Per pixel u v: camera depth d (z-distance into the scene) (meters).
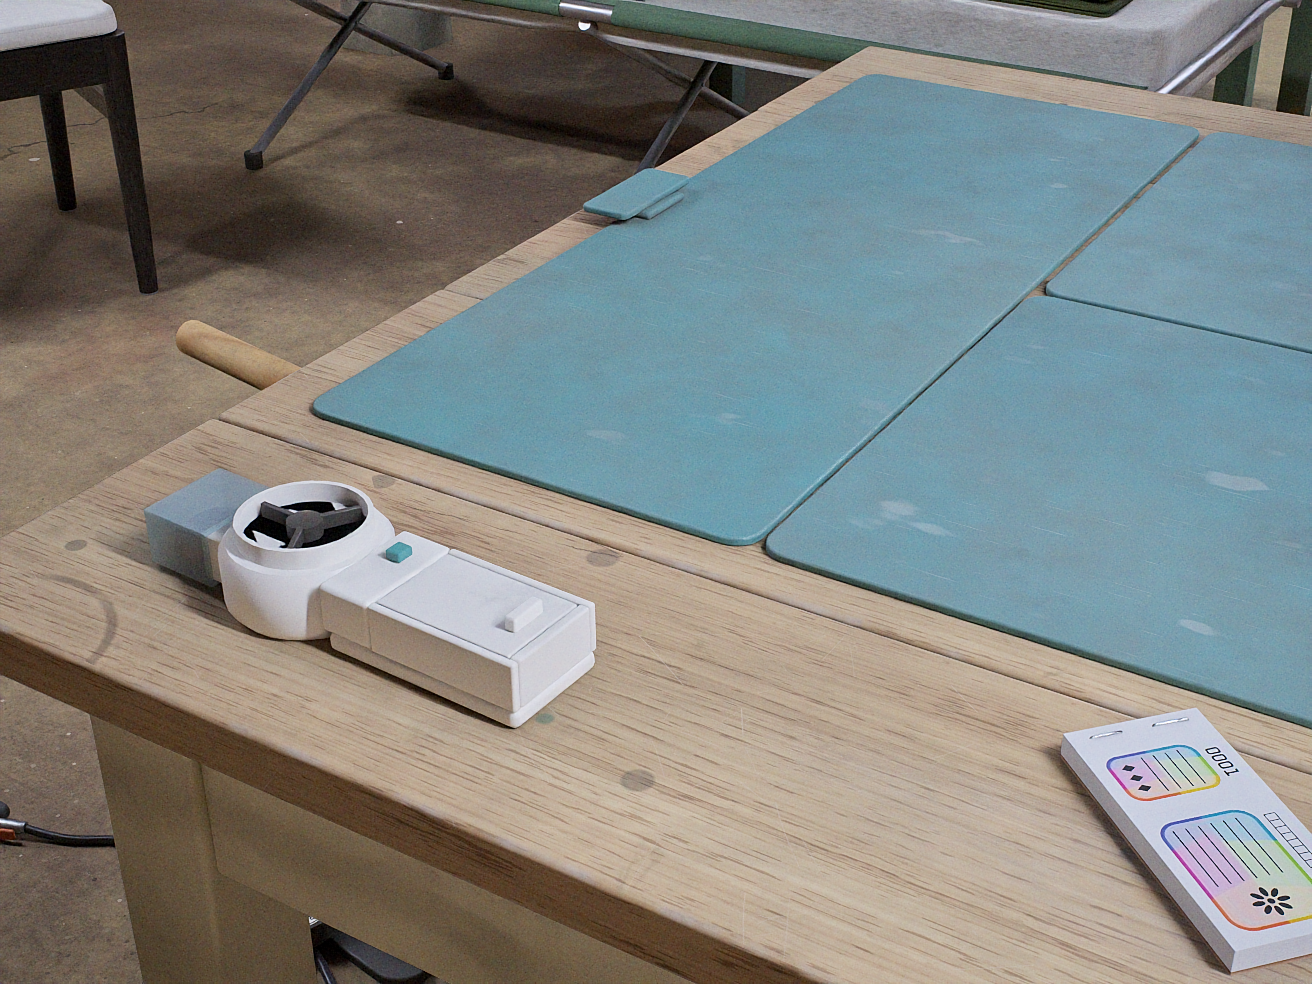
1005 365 0.863
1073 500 0.754
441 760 0.617
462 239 3.175
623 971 0.651
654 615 0.691
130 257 3.120
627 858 0.574
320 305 2.940
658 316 0.915
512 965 0.686
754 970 0.543
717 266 0.969
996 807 0.593
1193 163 1.097
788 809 0.593
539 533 0.743
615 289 0.944
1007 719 0.633
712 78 3.767
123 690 0.662
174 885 0.781
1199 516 0.742
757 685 0.652
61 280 3.037
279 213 3.289
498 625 0.637
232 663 0.667
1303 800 0.595
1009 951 0.537
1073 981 0.526
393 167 3.490
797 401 0.833
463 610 0.645
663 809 0.594
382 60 4.087
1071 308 0.918
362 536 0.678
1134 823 0.571
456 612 0.644
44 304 2.954
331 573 0.668
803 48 2.743
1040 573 0.706
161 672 0.662
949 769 0.610
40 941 1.703
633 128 3.672
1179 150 1.117
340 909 0.731
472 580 0.662
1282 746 0.619
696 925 0.549
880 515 0.745
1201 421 0.813
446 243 3.160
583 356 0.876
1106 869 0.567
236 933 0.793
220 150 3.582
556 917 0.583
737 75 3.757
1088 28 2.528
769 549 0.725
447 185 3.404
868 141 1.136
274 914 0.813
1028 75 1.262
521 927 0.672
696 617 0.690
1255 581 0.700
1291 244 0.987
